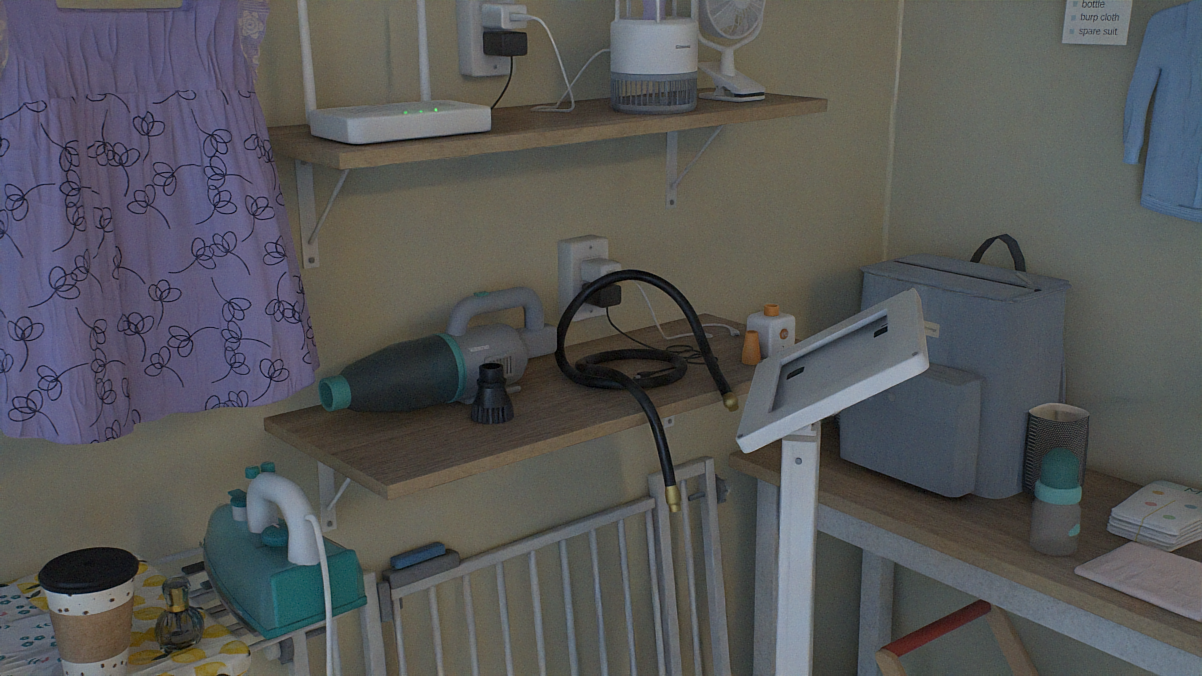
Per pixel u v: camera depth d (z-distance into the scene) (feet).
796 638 5.291
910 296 5.435
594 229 6.518
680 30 5.652
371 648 6.031
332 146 4.819
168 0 4.984
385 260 5.794
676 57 5.673
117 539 5.301
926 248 7.773
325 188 5.539
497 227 6.140
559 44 6.147
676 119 5.646
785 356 5.622
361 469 5.013
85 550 4.247
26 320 4.191
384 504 6.069
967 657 8.118
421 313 5.973
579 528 6.747
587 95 6.314
